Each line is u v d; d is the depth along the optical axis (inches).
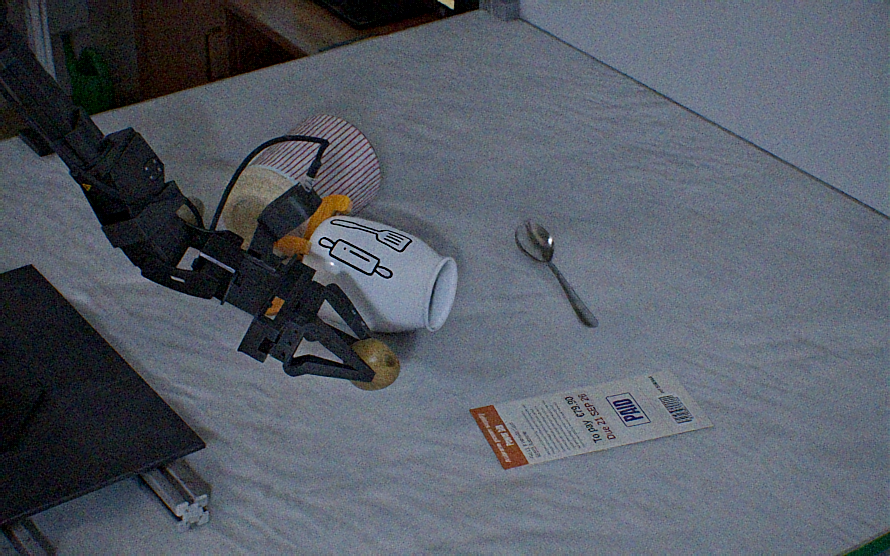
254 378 68.88
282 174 73.89
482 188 82.02
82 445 62.79
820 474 63.86
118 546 60.36
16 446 62.74
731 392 68.18
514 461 64.30
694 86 88.25
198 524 61.21
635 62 91.58
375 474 63.76
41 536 60.80
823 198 81.28
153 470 61.97
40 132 56.20
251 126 87.37
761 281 75.10
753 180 82.74
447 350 70.58
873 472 63.97
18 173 83.12
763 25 82.85
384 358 61.45
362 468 64.05
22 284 71.99
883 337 71.48
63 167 83.65
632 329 71.92
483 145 85.71
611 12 92.00
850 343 71.10
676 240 78.01
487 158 84.56
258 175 73.72
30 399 64.55
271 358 70.06
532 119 88.12
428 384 68.56
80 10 167.20
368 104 89.51
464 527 61.25
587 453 64.86
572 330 71.84
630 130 87.11
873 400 67.76
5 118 169.37
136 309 73.09
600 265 76.18
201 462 64.33
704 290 74.48
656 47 89.81
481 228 78.87
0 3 57.48
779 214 80.01
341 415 66.82
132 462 61.96
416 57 94.36
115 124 87.50
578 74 92.60
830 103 80.72
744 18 83.78
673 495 62.80
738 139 86.31
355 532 61.01
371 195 78.07
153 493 62.02
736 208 80.47
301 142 75.87
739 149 85.41
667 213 80.07
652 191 81.82
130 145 60.33
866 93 78.69
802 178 82.92
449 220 79.47
